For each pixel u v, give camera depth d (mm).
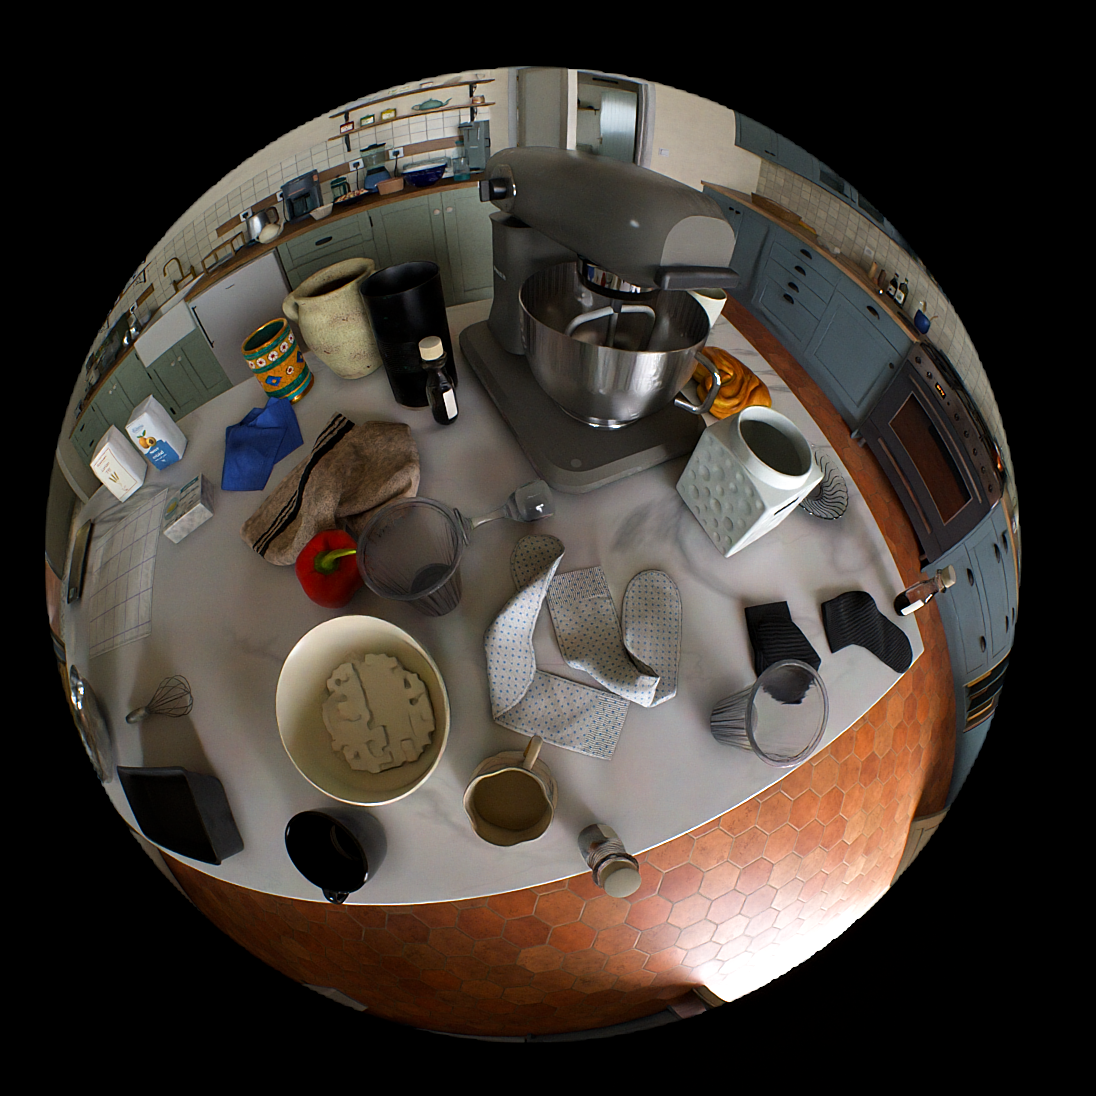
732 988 538
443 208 1394
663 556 446
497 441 512
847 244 1278
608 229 228
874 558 445
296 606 419
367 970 705
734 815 1041
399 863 304
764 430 413
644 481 488
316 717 337
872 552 449
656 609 416
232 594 423
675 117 1072
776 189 1501
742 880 915
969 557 978
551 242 395
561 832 325
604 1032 397
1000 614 651
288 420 538
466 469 494
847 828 928
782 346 2086
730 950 740
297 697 323
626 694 364
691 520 466
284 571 437
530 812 326
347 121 712
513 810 328
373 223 1338
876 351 1295
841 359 1594
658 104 940
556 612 418
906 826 803
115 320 773
